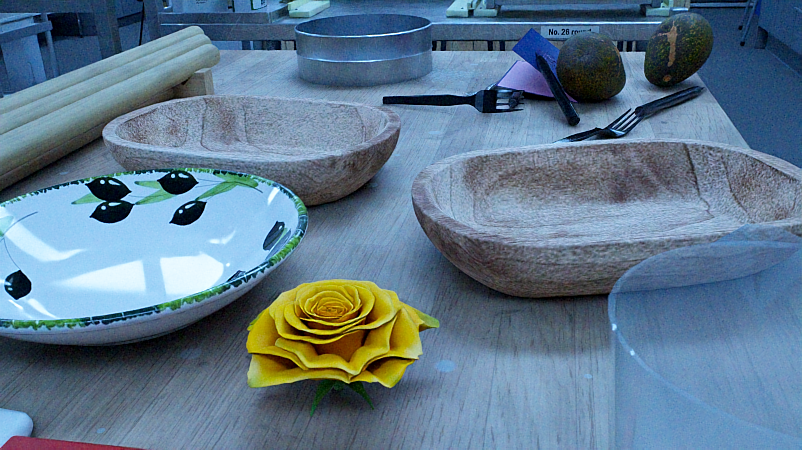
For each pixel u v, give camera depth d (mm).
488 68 1076
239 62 1174
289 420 369
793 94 3971
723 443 344
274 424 367
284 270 517
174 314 389
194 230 549
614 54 850
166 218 558
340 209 614
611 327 437
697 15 917
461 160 559
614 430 355
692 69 922
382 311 370
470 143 762
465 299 472
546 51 972
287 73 1090
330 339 347
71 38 6382
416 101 889
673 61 915
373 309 376
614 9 1311
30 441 346
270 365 356
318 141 724
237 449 351
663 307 456
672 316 446
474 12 1280
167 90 958
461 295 477
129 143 624
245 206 545
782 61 4655
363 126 706
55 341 391
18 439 347
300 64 1048
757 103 3835
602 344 421
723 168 563
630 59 1100
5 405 388
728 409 366
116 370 414
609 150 583
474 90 961
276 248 476
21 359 427
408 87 988
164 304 383
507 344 424
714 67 4603
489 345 424
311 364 342
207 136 755
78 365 419
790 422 356
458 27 1239
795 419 358
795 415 360
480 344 425
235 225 538
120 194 564
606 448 344
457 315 455
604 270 432
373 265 520
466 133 793
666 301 462
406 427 362
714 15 6372
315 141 725
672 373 394
